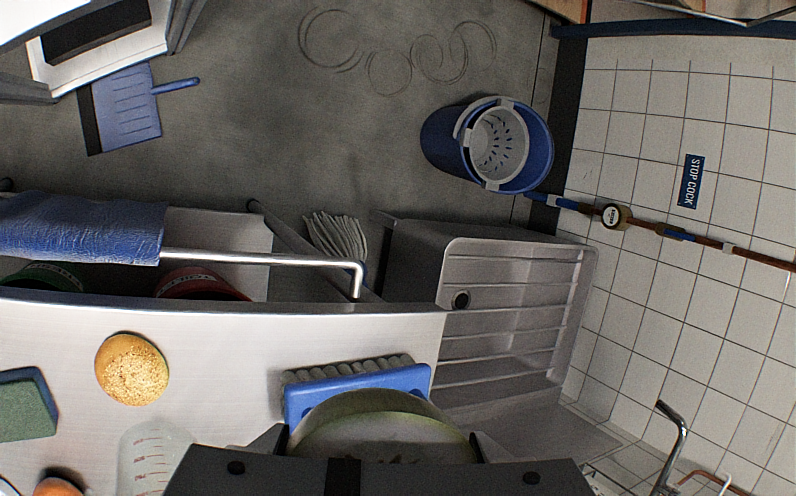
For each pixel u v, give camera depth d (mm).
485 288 1596
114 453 401
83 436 381
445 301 1521
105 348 368
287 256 517
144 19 854
